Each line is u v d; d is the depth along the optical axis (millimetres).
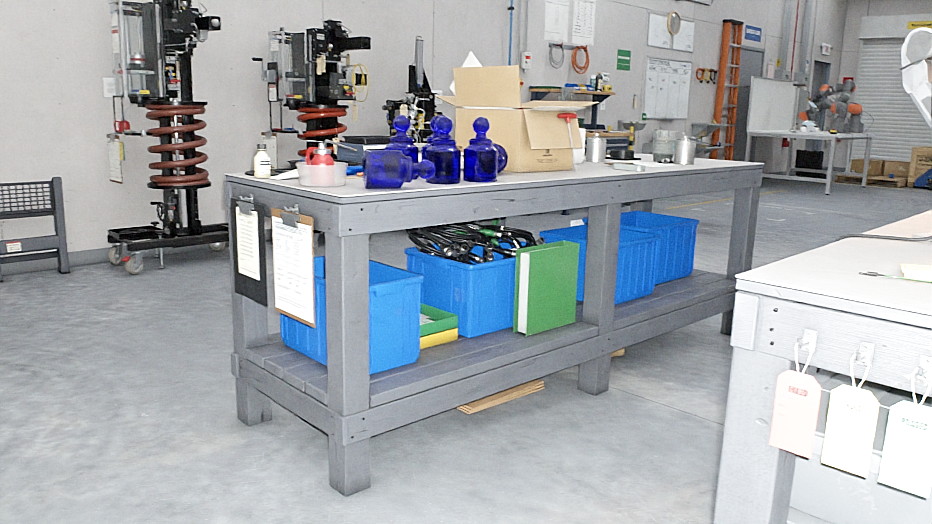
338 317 1975
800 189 10898
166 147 4684
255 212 2212
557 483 2178
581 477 2217
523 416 2648
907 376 930
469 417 2628
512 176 2505
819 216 8043
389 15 6305
